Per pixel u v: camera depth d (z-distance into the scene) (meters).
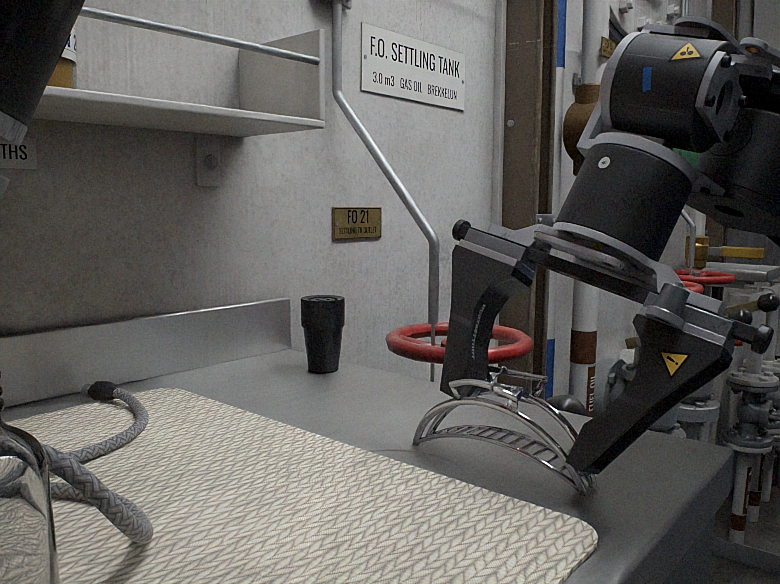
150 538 0.244
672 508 0.297
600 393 1.071
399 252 0.751
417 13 0.737
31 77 0.115
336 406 0.450
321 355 0.534
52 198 0.454
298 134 0.621
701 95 0.301
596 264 0.342
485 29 0.843
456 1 0.790
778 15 1.629
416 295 0.783
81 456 0.331
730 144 0.358
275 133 0.542
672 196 0.310
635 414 0.288
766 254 2.382
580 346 0.963
